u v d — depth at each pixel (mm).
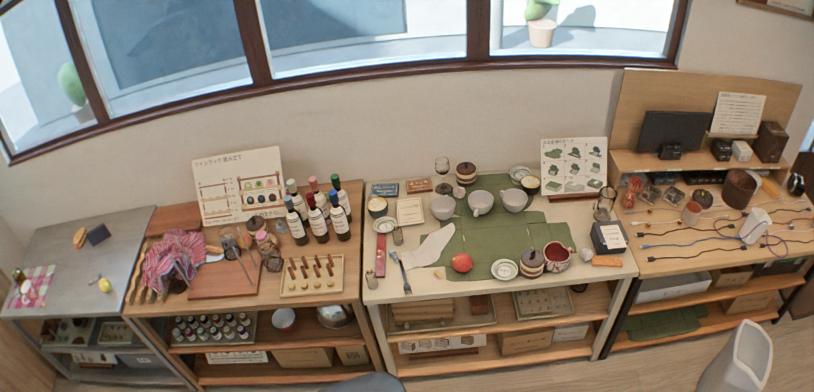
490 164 2156
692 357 2415
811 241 1956
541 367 2400
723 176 2156
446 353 2309
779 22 1655
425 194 2070
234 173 1828
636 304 2119
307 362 2219
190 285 1689
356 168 2066
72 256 1767
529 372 2382
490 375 2371
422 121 1931
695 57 1805
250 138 1845
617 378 2353
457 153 2084
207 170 1805
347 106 1819
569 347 2362
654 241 1939
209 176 1815
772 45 1753
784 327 2513
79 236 1801
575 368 2394
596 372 2377
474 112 1931
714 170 2183
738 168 2078
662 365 2391
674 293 2117
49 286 1640
